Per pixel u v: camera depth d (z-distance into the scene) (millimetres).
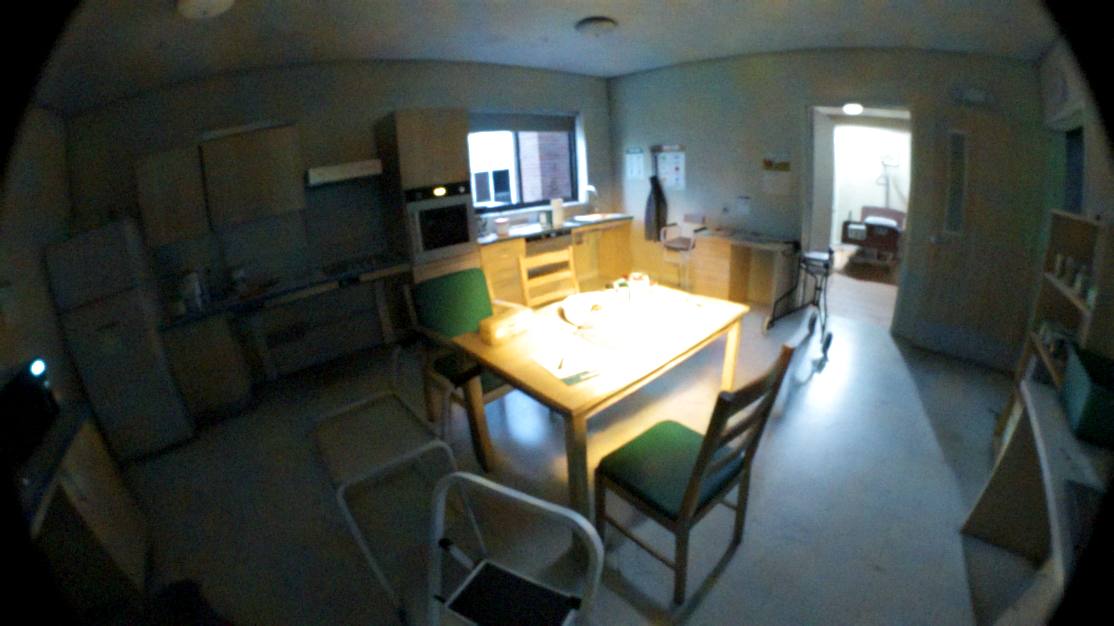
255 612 1063
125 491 1072
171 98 1935
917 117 2378
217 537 1388
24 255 912
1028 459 838
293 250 2975
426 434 1237
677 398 2574
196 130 2175
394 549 1167
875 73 2525
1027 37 1049
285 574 1286
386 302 3629
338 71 2837
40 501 436
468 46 3131
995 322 2149
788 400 2393
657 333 1632
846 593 1071
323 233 3158
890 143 5646
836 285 4630
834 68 2804
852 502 1495
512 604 858
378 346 3682
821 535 1372
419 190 3091
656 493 1226
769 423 2197
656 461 1369
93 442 934
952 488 1346
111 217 1819
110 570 717
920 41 1963
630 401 2590
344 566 1386
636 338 1589
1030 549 771
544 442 2244
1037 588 327
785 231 3758
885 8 1658
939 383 2231
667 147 4547
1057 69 952
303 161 2880
